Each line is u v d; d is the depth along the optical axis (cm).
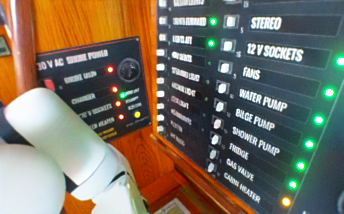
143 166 57.2
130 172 34.7
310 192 22.3
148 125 52.3
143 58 44.7
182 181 61.0
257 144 26.9
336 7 16.7
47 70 33.7
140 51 43.3
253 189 29.2
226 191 34.9
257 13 22.7
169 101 43.1
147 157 56.8
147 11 41.2
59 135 19.1
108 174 23.5
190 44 33.4
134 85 45.4
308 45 19.2
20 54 30.0
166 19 37.0
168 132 46.6
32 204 11.8
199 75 33.3
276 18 21.1
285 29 20.6
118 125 46.6
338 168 19.4
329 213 21.0
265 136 25.6
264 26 22.4
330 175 20.2
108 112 43.8
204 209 51.8
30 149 13.4
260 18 22.5
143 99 48.4
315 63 19.1
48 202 12.8
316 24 18.2
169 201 54.9
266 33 22.4
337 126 18.7
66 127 19.8
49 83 33.5
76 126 21.0
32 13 29.2
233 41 26.1
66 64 35.2
